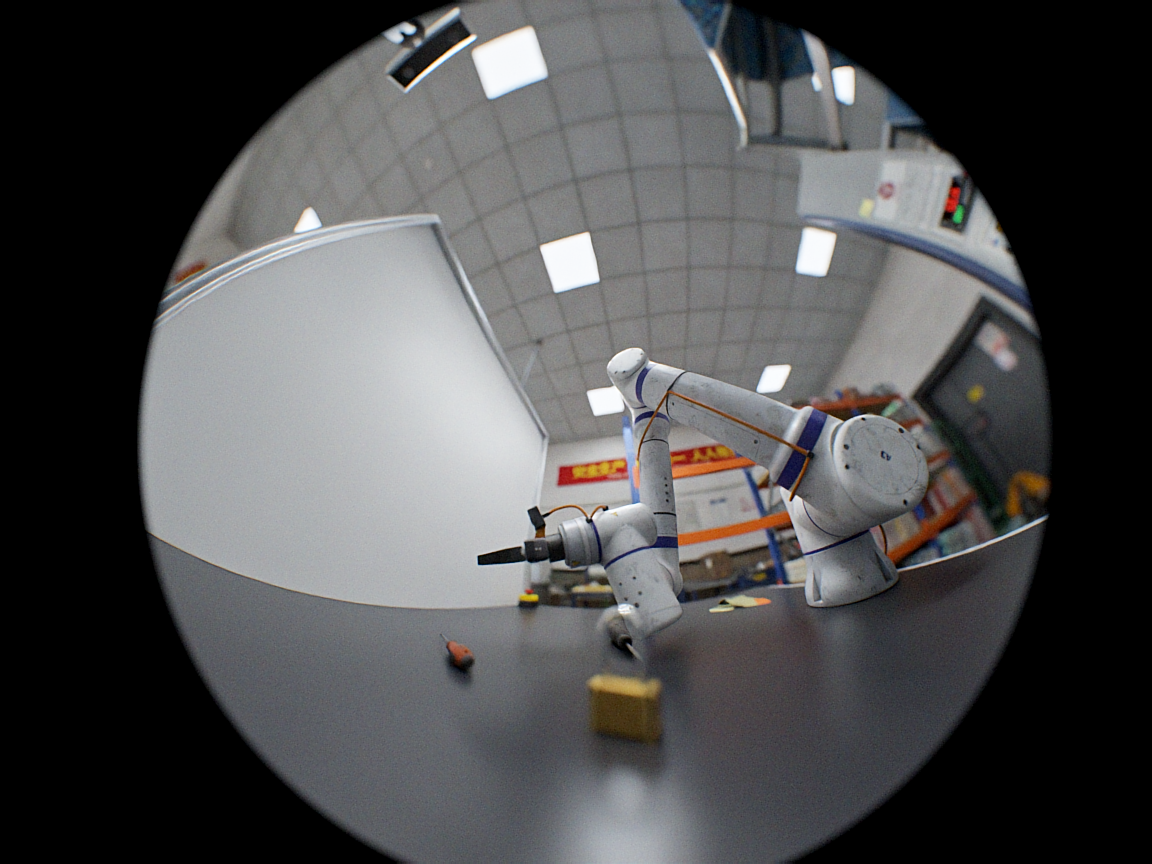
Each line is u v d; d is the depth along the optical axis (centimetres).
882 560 15.5
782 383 334.8
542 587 275.3
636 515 39.2
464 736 5.6
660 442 59.1
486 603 60.7
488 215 146.1
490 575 67.6
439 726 5.7
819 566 24.9
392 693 6.7
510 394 104.9
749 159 84.0
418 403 48.5
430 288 49.3
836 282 161.0
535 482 123.4
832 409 113.6
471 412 72.9
